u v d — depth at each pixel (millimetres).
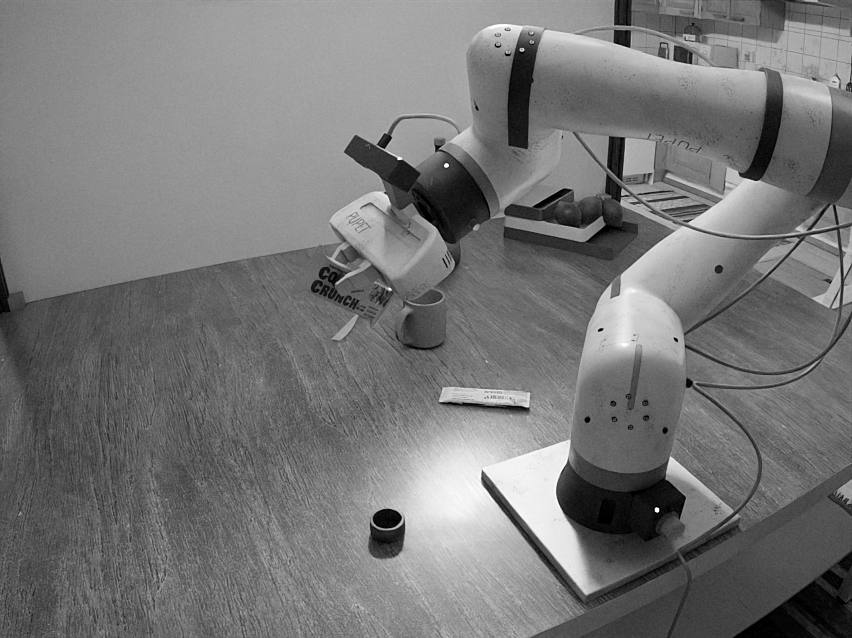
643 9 4562
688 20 4945
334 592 746
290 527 846
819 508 1436
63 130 1381
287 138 1631
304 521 857
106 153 1452
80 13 1281
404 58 1664
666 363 718
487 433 1032
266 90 1556
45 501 861
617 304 840
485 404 1092
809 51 3932
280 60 1538
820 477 882
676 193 4756
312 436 1029
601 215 1796
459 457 980
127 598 714
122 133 1450
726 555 837
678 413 753
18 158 1356
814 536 1352
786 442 969
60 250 1495
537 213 1742
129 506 868
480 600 733
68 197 1453
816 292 3160
